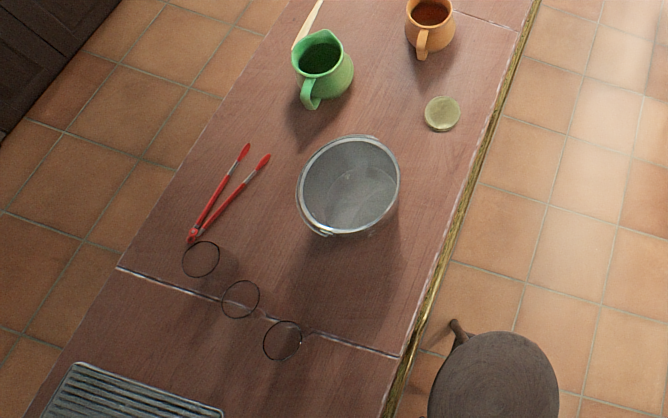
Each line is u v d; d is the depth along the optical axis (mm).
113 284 1005
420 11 1418
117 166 1877
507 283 1985
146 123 1973
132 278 1017
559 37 2581
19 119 1865
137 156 1910
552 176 2231
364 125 1278
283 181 1174
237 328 1019
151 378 947
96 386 917
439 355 1818
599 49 2597
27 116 1884
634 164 2339
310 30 1368
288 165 1193
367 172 1222
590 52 2578
